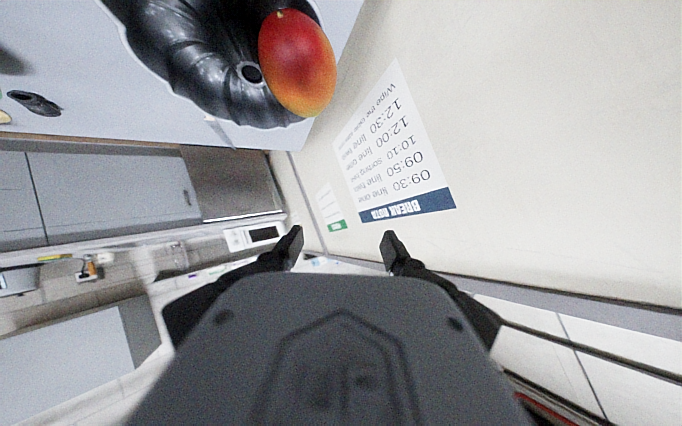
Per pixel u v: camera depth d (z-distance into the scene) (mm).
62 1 176
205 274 1447
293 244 110
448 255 309
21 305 986
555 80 160
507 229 225
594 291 178
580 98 152
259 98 334
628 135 139
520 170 198
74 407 986
